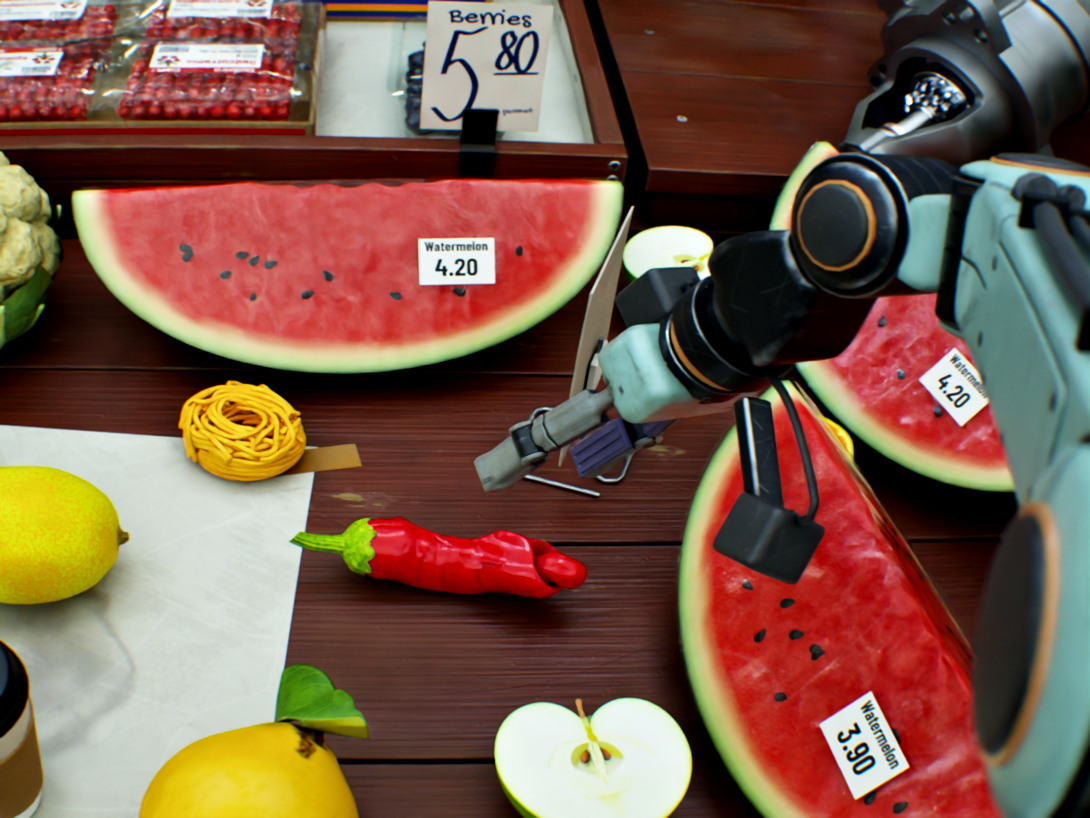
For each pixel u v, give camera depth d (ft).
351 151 2.866
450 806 1.935
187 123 2.873
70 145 2.799
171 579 2.214
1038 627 0.549
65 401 2.516
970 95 2.840
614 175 2.960
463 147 2.888
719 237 3.142
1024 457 0.855
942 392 2.408
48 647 2.079
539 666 2.147
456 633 2.185
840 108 3.266
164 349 2.654
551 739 1.886
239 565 2.252
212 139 2.848
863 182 1.293
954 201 1.220
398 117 3.157
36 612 2.130
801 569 1.447
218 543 2.284
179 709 2.019
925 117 2.893
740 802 1.975
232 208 2.477
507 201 2.557
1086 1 2.803
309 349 2.525
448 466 2.474
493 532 2.215
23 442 2.422
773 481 1.482
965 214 1.197
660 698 2.117
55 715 1.982
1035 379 0.854
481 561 2.189
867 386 2.533
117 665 2.069
